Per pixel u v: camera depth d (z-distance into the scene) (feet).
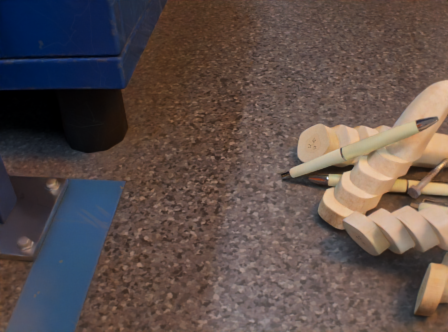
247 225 1.475
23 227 1.473
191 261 1.391
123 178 1.638
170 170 1.655
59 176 1.658
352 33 2.238
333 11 2.397
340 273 1.337
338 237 1.425
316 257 1.380
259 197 1.552
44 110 1.931
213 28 2.320
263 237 1.440
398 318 1.225
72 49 1.437
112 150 1.740
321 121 1.799
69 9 1.367
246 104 1.890
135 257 1.408
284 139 1.739
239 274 1.353
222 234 1.455
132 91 1.988
